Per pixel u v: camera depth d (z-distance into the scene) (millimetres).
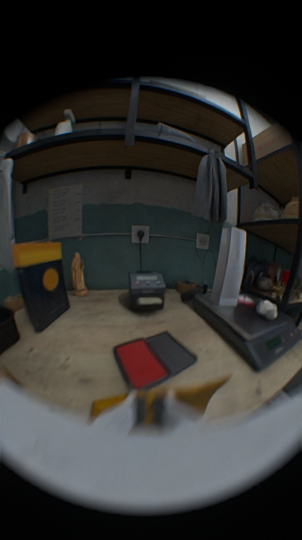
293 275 288
